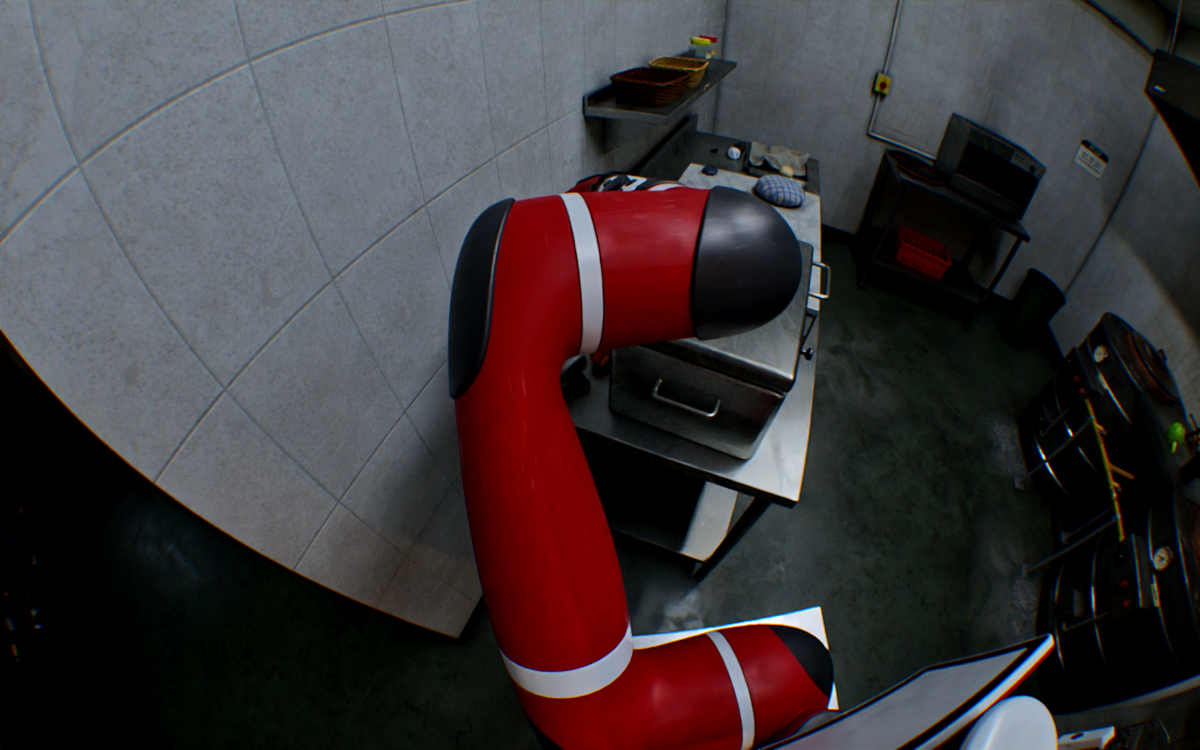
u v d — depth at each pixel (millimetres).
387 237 548
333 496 580
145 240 227
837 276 2622
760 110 2482
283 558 489
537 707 260
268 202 351
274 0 232
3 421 1089
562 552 237
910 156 2125
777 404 658
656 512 1371
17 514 853
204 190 271
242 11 209
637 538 1318
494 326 215
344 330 527
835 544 1485
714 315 249
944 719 137
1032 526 1383
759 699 280
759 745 277
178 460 312
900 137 2139
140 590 1138
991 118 1671
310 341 474
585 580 247
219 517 374
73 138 116
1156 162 838
